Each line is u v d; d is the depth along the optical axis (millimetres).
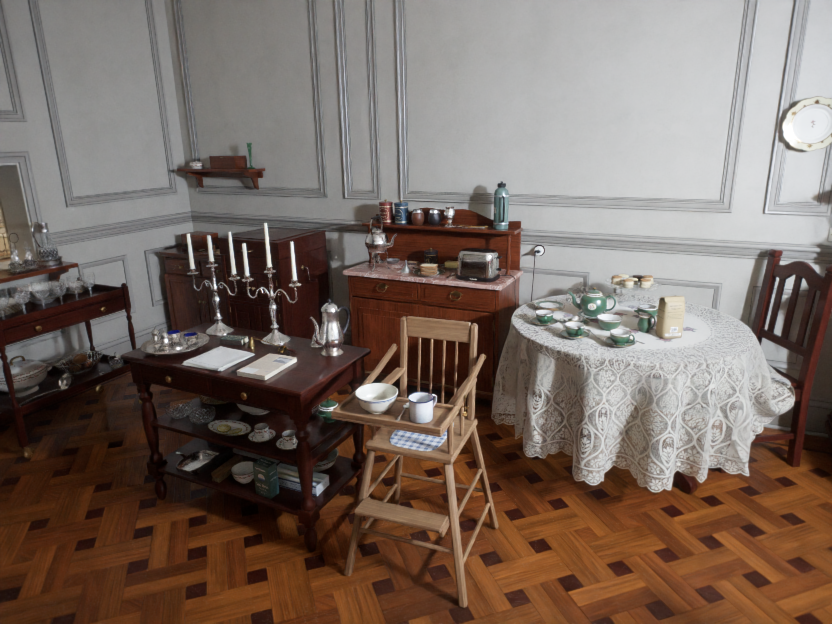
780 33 2984
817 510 2715
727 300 3413
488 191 3869
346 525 2668
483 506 2785
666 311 2710
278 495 2572
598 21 3328
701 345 2666
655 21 3207
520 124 3666
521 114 3647
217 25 4457
